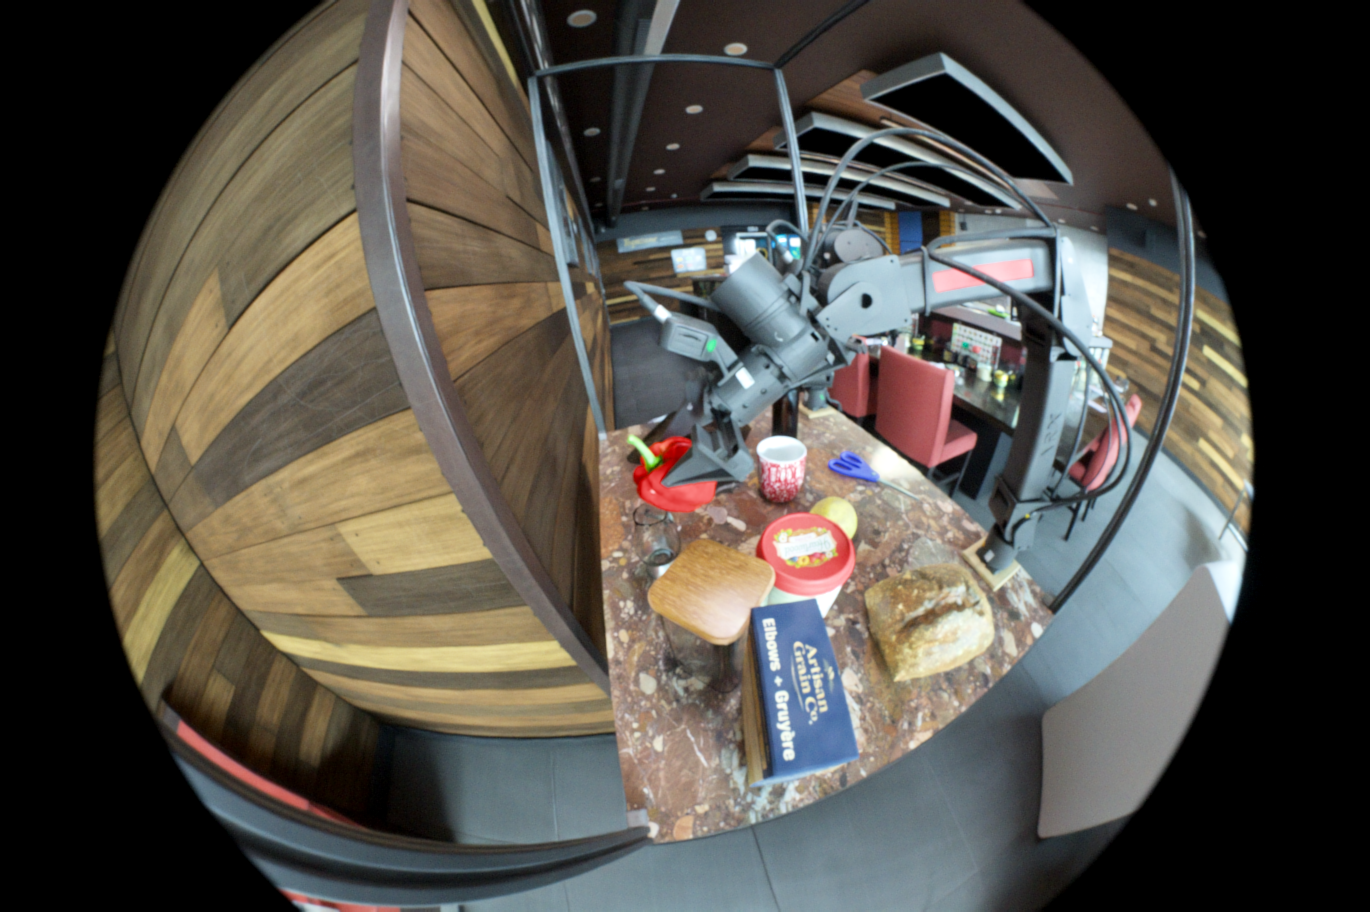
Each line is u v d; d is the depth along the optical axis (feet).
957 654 0.736
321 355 0.610
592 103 5.322
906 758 1.944
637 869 1.484
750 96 5.532
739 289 0.790
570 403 3.026
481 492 0.964
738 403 0.951
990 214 11.952
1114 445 1.973
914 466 5.941
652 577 1.547
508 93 1.338
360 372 0.687
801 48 0.979
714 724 0.922
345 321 0.605
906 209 18.470
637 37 2.182
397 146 0.411
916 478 1.805
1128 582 1.609
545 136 3.133
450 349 0.923
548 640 1.502
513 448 1.402
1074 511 2.924
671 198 19.110
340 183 0.362
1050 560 3.027
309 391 0.644
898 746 0.674
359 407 0.736
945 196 11.914
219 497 0.603
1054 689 1.530
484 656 1.517
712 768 0.782
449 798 1.907
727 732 0.888
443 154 0.711
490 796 2.065
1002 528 0.950
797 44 0.950
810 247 0.807
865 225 21.958
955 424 4.414
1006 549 0.981
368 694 1.823
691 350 0.874
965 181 6.922
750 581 0.878
